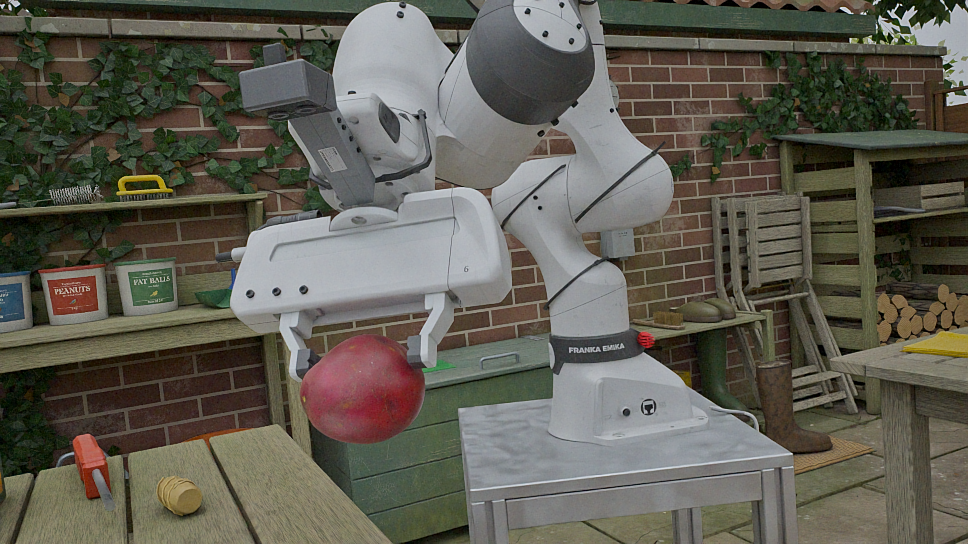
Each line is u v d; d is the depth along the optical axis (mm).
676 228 3466
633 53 3329
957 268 4204
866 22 4375
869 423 3310
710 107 3534
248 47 2605
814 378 3409
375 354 492
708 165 3540
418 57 601
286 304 524
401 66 585
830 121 3871
